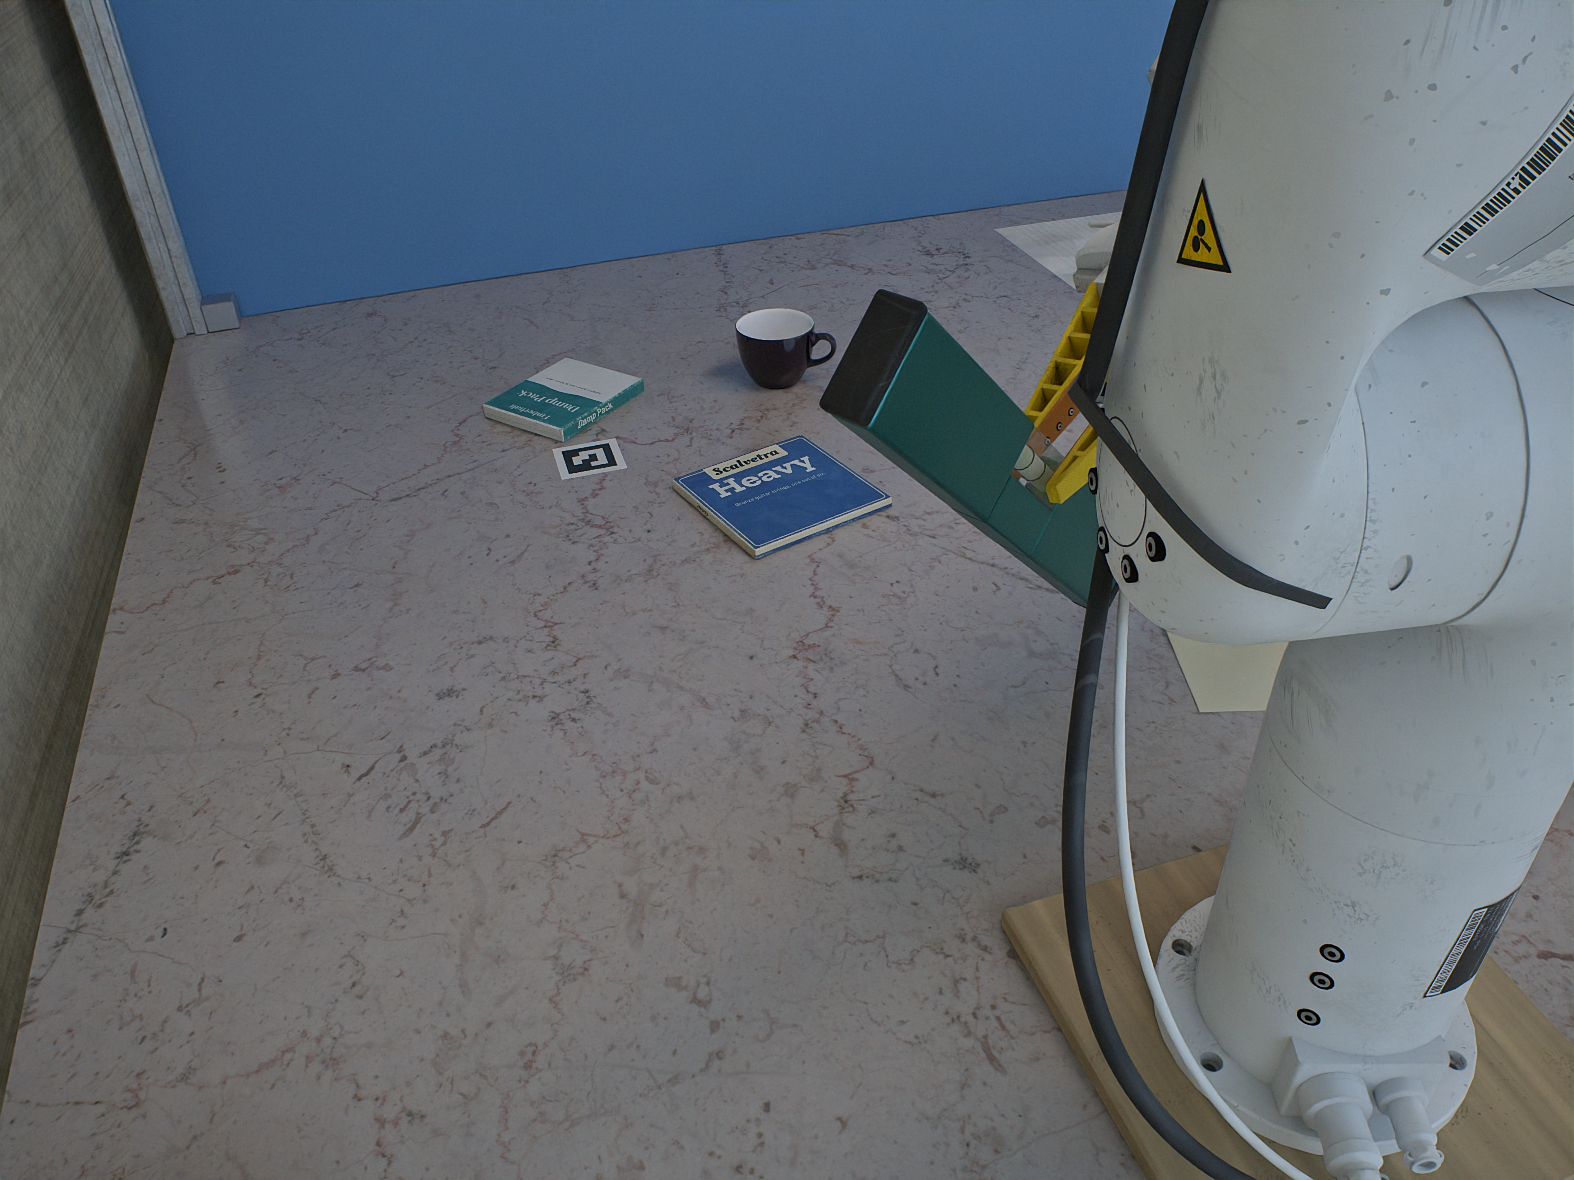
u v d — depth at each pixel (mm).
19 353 837
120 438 1031
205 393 1026
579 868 587
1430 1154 409
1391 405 282
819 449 894
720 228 1258
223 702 695
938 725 661
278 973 541
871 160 1266
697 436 933
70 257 981
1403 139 213
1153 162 268
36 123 950
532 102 1132
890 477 874
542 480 887
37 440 843
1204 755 635
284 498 879
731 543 812
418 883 582
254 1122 482
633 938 552
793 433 932
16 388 821
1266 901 421
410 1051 507
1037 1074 490
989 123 1282
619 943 550
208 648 737
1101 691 679
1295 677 390
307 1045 510
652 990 529
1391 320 242
